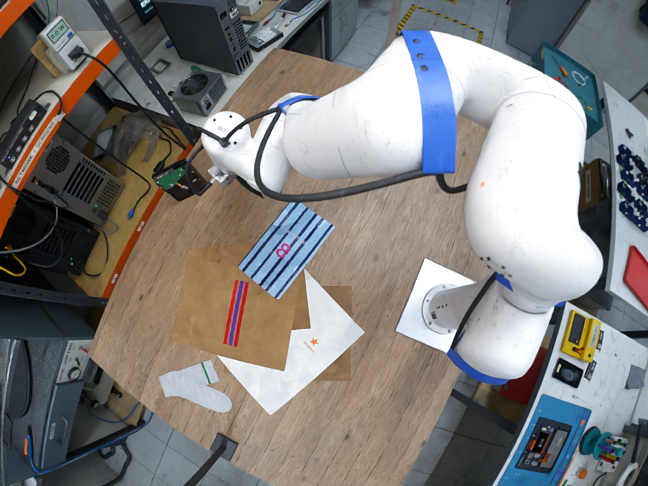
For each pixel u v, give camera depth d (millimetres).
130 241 872
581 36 1501
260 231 726
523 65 169
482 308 297
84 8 640
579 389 665
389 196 748
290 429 594
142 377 621
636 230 791
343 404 611
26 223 547
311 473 561
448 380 620
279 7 1131
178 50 983
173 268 701
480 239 160
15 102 447
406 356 640
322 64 883
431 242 714
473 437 1296
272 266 699
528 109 163
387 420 598
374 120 173
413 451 573
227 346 646
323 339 652
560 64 1054
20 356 585
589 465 571
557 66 1047
